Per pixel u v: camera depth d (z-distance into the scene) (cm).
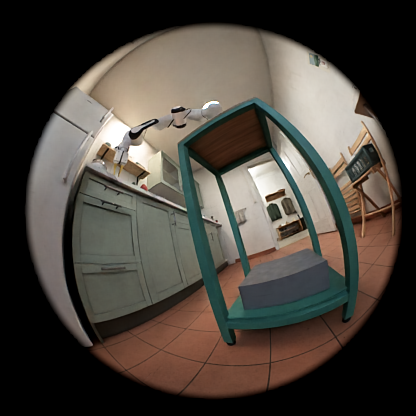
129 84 63.7
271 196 441.9
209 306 62.2
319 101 53.0
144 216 74.4
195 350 20.6
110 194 50.7
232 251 240.4
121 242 50.0
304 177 155.3
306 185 165.1
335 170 91.3
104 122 39.0
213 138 53.2
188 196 40.3
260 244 223.8
